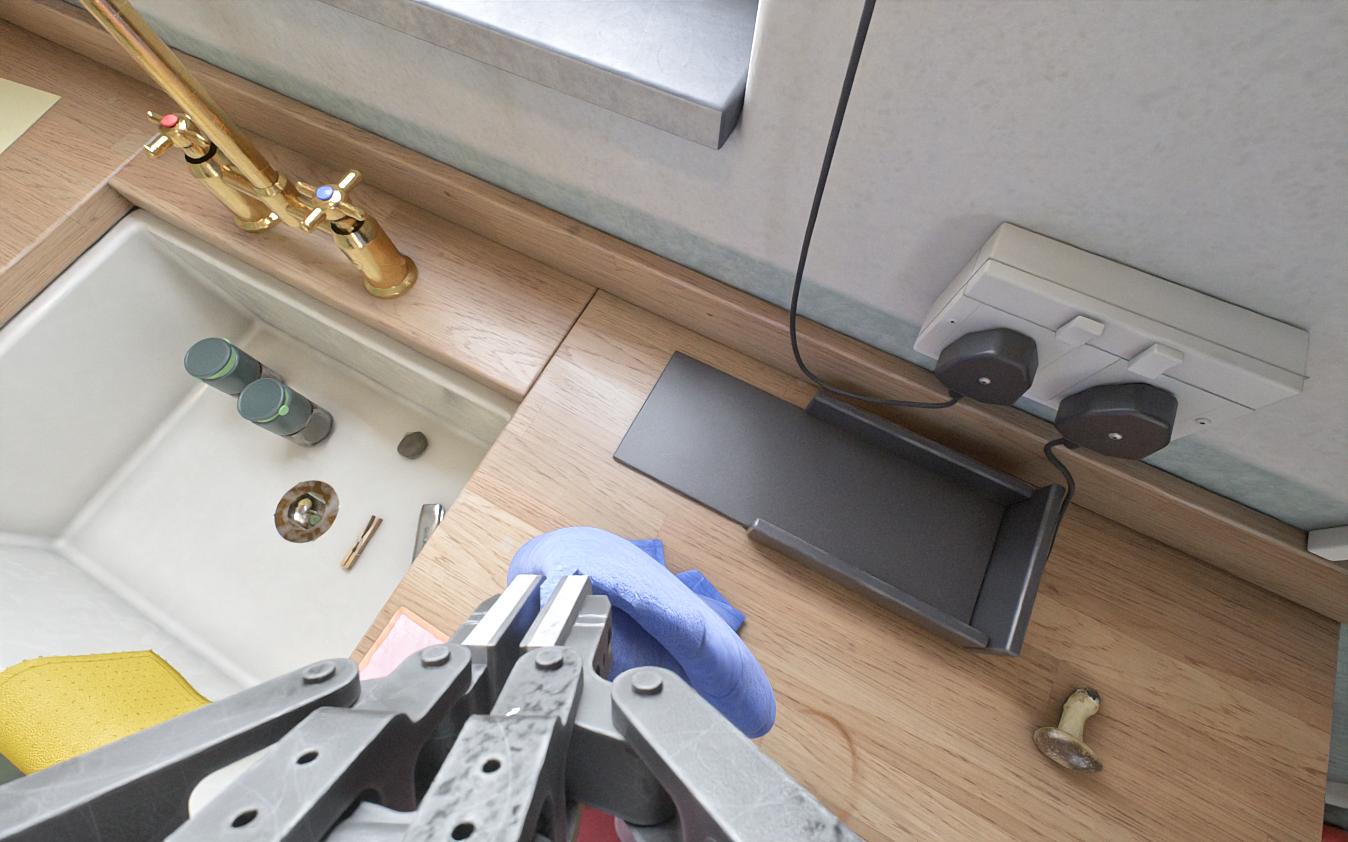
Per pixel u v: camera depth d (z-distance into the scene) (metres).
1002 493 0.429
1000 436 0.419
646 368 0.505
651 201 0.413
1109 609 0.419
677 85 0.303
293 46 0.471
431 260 0.556
